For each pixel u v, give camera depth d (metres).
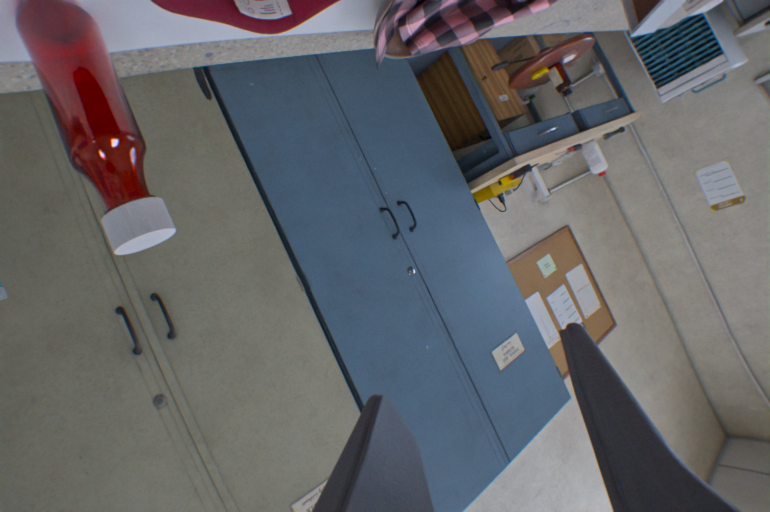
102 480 1.060
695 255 3.284
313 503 1.302
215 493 1.181
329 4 0.231
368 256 1.654
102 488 1.055
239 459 1.238
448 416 1.632
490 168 2.067
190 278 1.312
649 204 3.422
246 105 1.574
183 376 1.227
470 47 2.312
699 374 3.503
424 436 1.558
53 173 1.197
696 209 3.189
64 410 1.062
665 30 2.614
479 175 2.121
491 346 1.836
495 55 2.409
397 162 1.864
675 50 2.611
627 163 3.449
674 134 3.148
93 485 1.048
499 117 2.263
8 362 1.032
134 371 1.169
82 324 1.136
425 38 0.393
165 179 1.356
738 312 3.179
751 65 2.736
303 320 1.453
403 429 0.079
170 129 1.408
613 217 3.502
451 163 2.032
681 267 3.382
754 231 2.969
